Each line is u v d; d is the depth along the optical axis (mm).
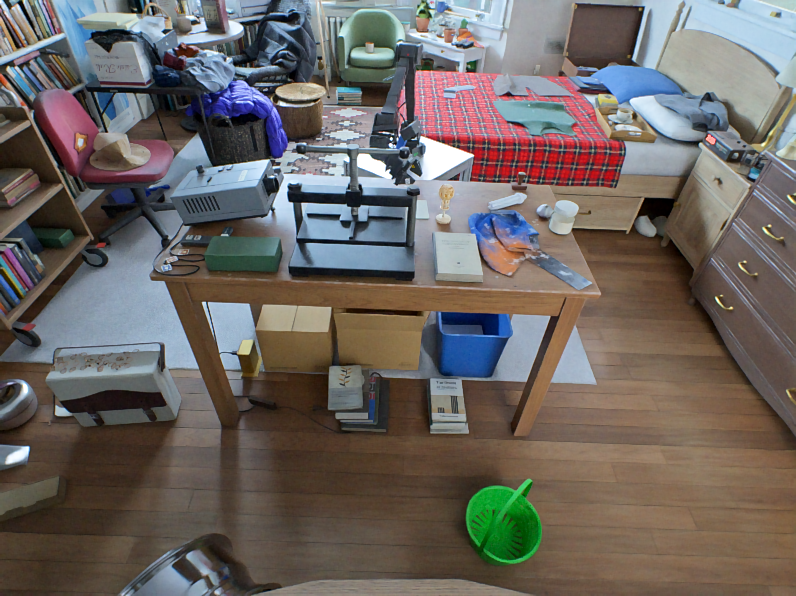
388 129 1428
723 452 1832
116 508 1584
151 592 1011
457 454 1784
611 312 2432
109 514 1568
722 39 2876
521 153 2662
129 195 3055
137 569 1447
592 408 1969
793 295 1830
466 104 3062
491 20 4353
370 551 1511
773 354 1914
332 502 1627
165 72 2828
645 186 2773
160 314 2290
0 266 1957
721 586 1471
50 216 2376
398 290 1311
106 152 2474
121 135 2547
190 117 4074
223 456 1742
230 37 3515
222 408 1759
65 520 1549
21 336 2042
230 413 1781
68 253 2327
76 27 3255
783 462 1809
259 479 1680
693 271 2731
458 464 1752
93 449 1744
